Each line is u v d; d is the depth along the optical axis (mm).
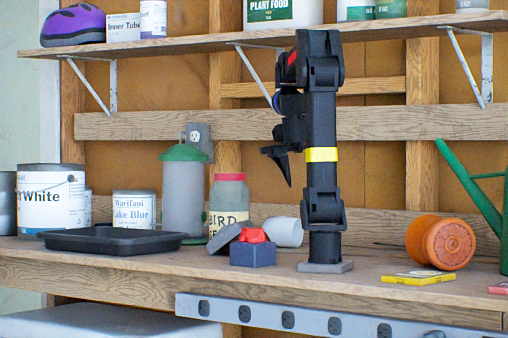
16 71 4109
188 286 2140
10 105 4088
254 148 2765
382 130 2384
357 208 2436
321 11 2408
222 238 2238
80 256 2250
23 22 4132
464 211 2382
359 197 2560
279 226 2393
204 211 2522
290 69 2176
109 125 2953
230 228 2231
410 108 2337
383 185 2516
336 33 2039
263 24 2409
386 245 2282
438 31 2196
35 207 2564
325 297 1924
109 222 2774
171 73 2949
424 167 2367
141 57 3023
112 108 2965
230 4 2746
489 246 2220
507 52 2306
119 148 3089
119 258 2200
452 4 2389
